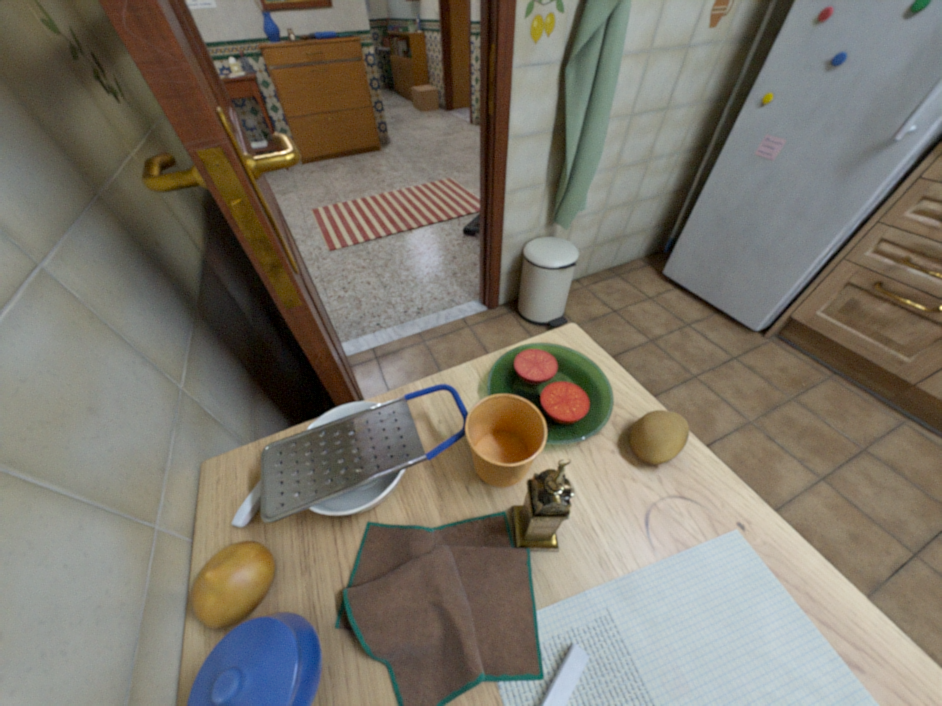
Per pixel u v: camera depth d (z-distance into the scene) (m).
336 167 3.476
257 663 0.244
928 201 1.021
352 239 2.367
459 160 3.470
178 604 0.329
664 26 1.185
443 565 0.318
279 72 3.020
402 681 0.286
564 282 1.500
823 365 1.437
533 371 0.477
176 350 0.483
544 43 1.062
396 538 0.356
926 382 1.144
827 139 1.126
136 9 0.231
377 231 2.436
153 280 0.490
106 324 0.368
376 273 2.071
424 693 0.279
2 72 0.352
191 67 0.265
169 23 0.245
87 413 0.306
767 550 0.344
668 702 0.273
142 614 0.289
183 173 0.338
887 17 0.942
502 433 0.435
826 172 1.154
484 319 1.733
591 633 0.304
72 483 0.270
